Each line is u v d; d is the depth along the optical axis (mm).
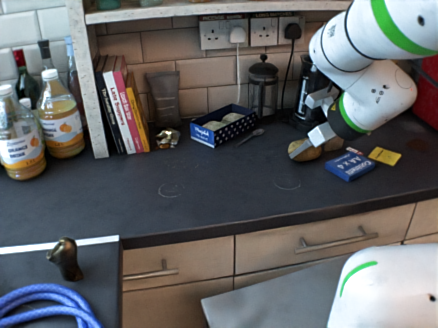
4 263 669
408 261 431
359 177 897
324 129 814
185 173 941
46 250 703
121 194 868
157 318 918
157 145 1077
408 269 422
